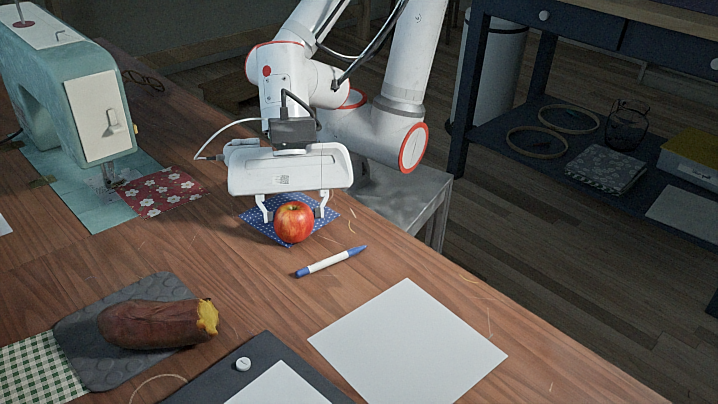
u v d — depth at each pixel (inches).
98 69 33.08
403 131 44.59
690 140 84.21
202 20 130.15
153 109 49.76
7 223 35.73
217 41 117.35
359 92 49.45
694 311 72.81
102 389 25.78
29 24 36.62
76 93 32.38
